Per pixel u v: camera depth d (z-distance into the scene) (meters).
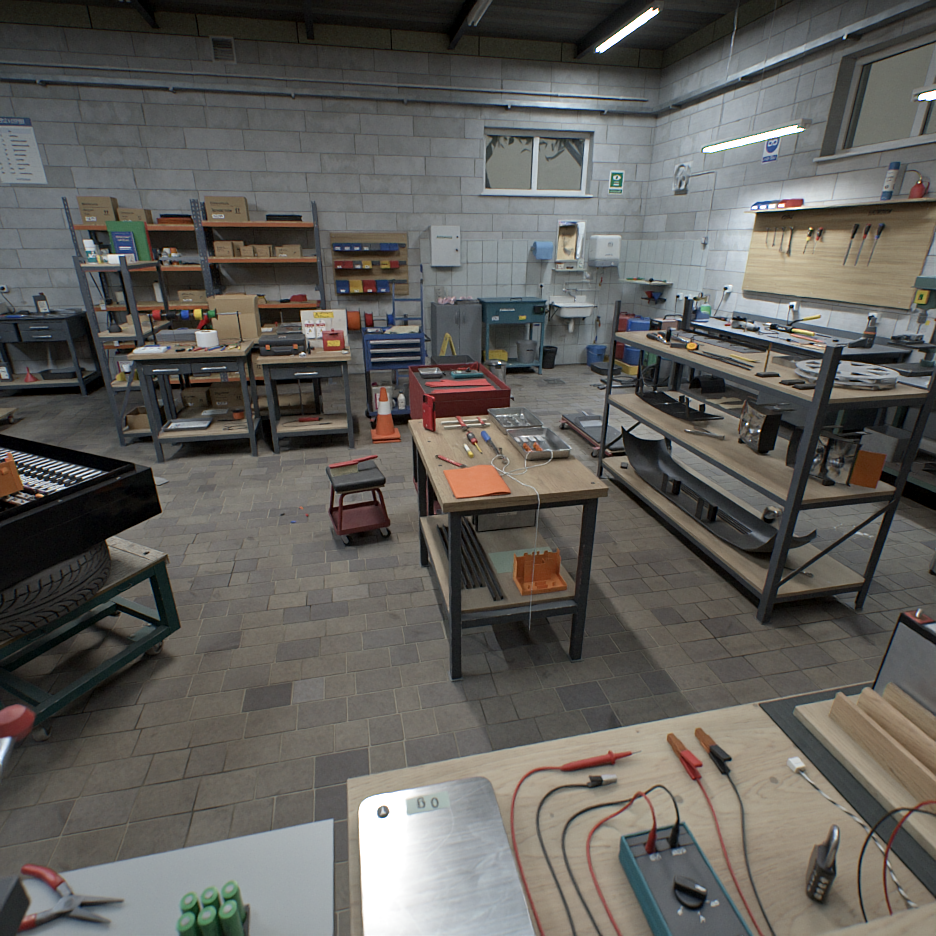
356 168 6.341
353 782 0.820
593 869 0.707
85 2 5.253
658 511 3.290
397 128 6.276
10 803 1.700
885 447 3.705
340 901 1.450
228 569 2.913
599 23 5.734
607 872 0.704
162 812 1.674
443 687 2.146
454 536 1.926
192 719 2.000
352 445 4.595
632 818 0.770
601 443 3.955
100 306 5.867
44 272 6.086
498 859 0.689
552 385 6.653
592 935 0.640
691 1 5.206
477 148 6.528
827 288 4.587
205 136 5.925
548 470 2.095
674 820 0.767
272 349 4.240
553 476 2.042
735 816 0.773
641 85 6.644
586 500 1.989
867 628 2.478
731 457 2.724
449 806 0.753
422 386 3.053
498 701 2.081
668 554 3.062
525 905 0.642
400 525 3.368
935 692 0.847
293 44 5.784
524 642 2.387
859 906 0.668
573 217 7.067
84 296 4.178
